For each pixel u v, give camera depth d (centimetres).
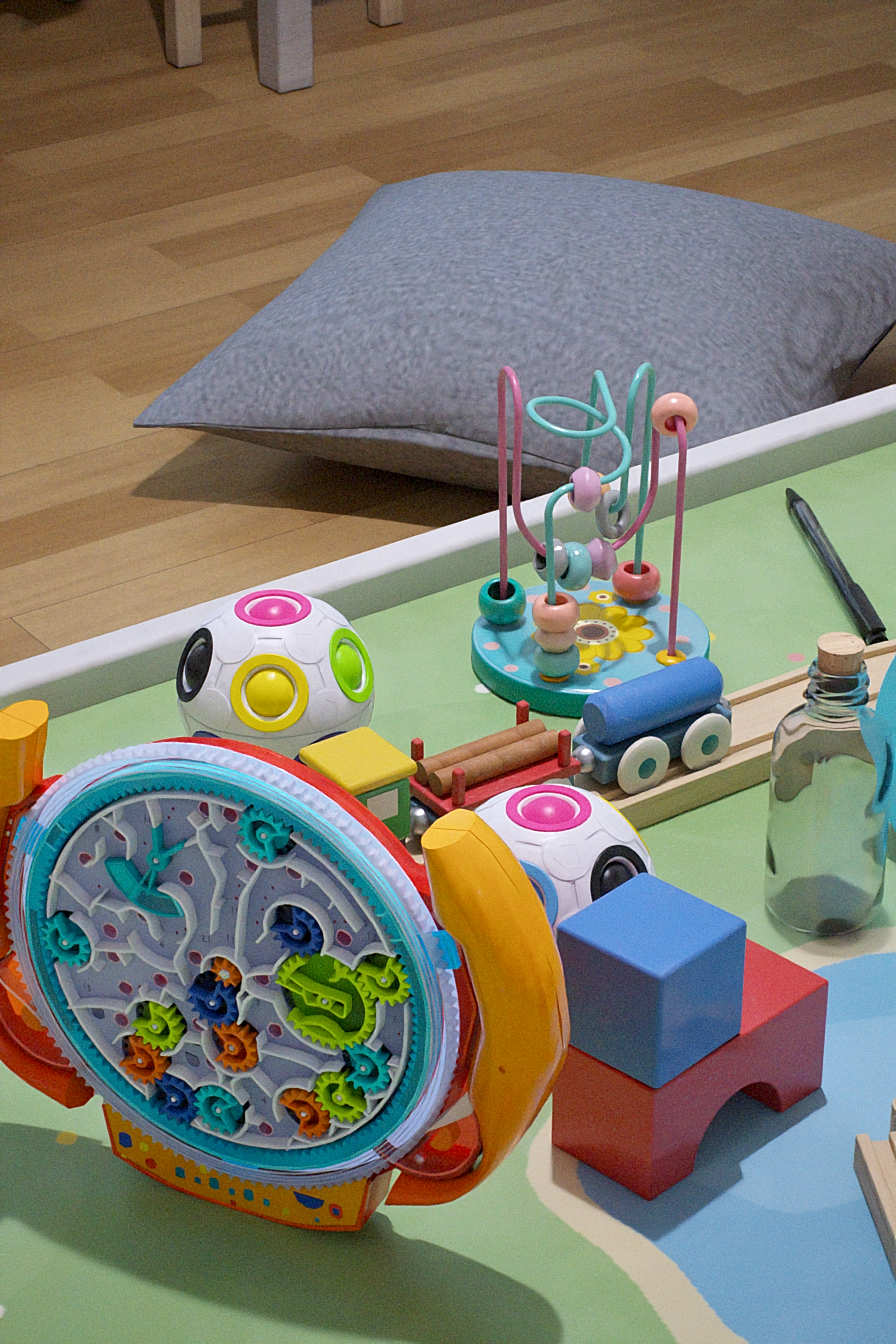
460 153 302.4
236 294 273.4
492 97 315.7
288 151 302.8
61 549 233.0
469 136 306.3
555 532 131.8
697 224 243.5
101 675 121.2
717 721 115.0
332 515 237.8
